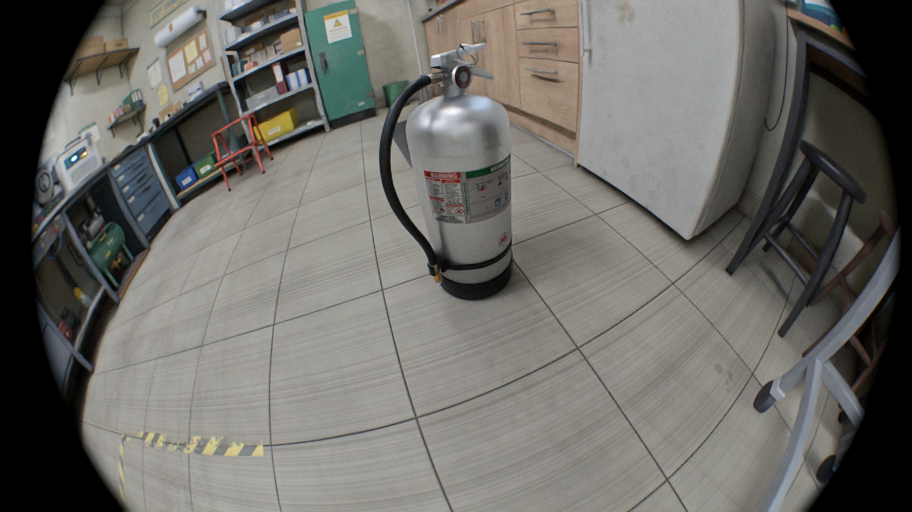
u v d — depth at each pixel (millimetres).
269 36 1578
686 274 561
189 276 777
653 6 379
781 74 316
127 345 441
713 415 287
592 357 457
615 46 570
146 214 1129
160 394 344
